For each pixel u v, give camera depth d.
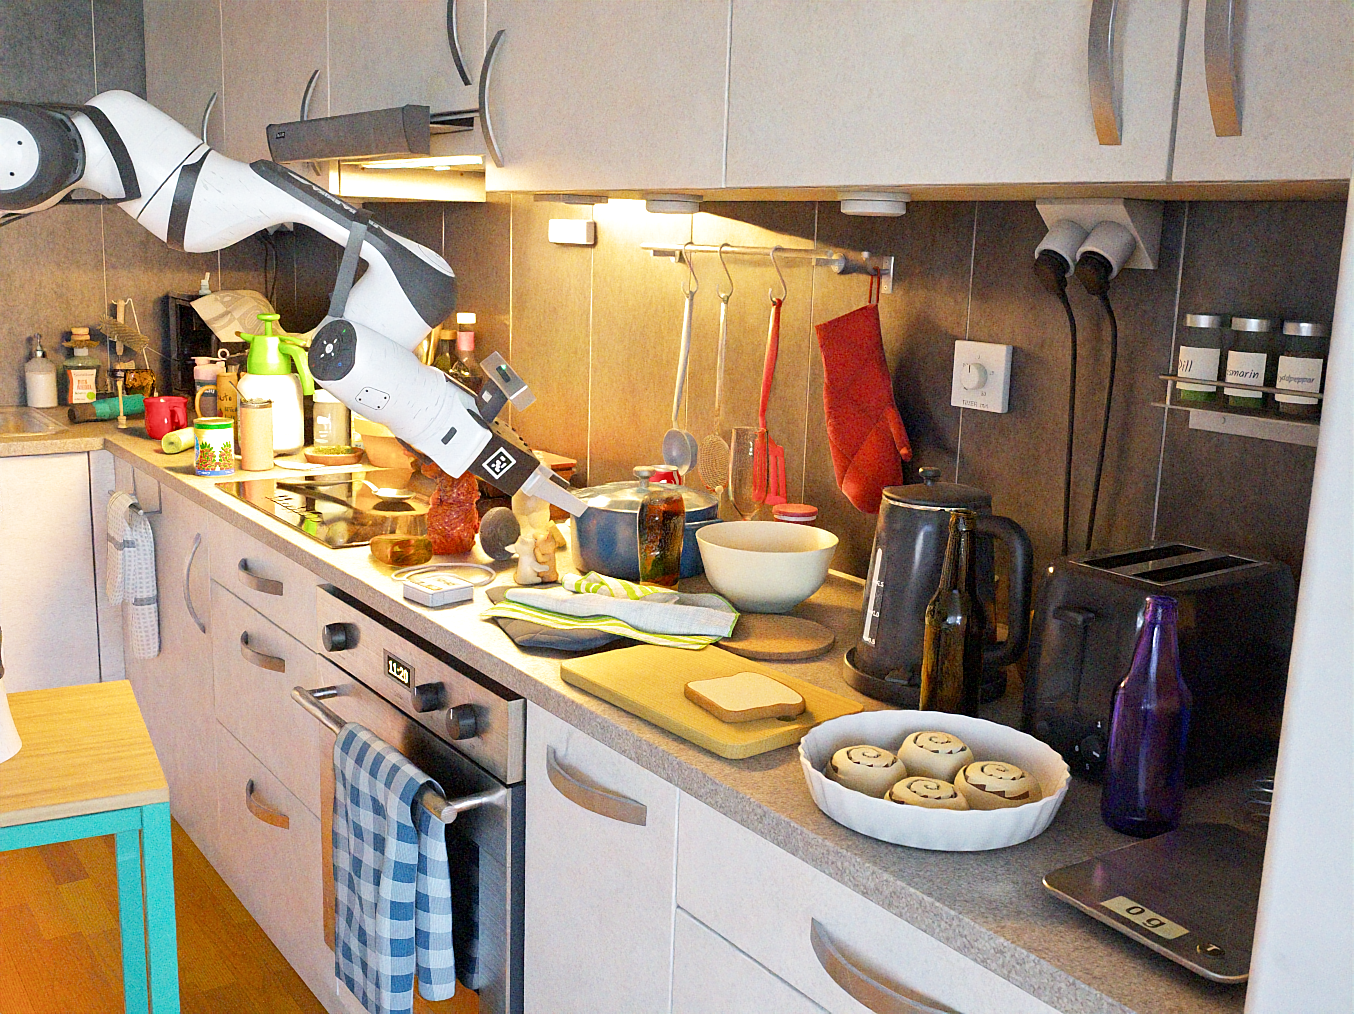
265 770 2.354
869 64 1.373
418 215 3.009
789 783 1.214
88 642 3.089
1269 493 1.415
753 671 1.474
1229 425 1.442
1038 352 1.645
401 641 1.767
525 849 1.583
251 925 2.680
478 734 1.606
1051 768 1.193
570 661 1.488
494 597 1.769
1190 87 1.083
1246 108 1.046
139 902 1.761
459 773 1.659
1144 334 1.522
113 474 3.055
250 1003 2.411
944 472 1.789
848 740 1.268
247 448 2.637
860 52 1.382
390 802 1.639
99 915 2.697
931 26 1.301
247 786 2.392
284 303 3.747
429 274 1.453
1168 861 1.041
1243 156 1.052
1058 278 1.515
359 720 1.913
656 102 1.677
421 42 2.187
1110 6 1.099
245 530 2.249
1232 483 1.449
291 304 3.703
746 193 1.723
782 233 2.012
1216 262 1.441
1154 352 1.513
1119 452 1.563
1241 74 1.047
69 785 1.399
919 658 1.424
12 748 1.470
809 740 1.218
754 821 1.175
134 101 1.377
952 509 1.408
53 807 1.351
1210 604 1.198
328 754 2.028
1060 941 0.951
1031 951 0.936
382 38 2.306
